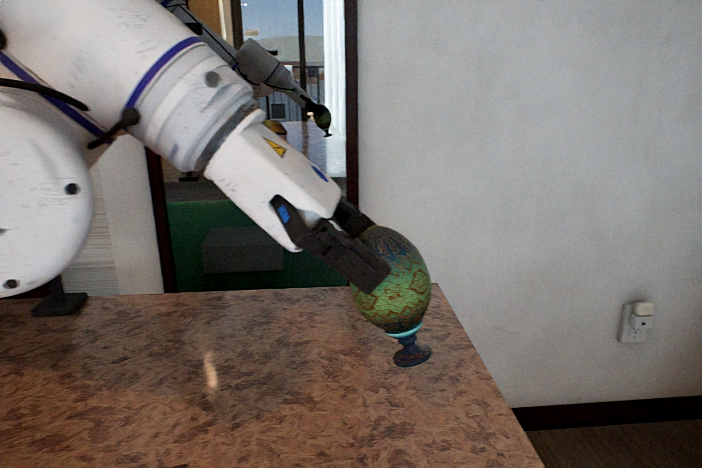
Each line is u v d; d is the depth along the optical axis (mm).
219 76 385
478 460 476
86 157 406
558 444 1496
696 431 1543
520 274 1398
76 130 382
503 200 1328
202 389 586
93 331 719
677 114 1297
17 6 373
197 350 668
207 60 402
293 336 700
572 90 1255
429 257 1359
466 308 1416
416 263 439
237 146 396
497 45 1207
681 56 1253
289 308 781
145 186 1236
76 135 380
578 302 1442
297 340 689
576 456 1450
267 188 397
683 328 1500
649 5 1209
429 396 569
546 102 1259
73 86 376
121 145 1202
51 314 763
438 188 1302
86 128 392
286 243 409
